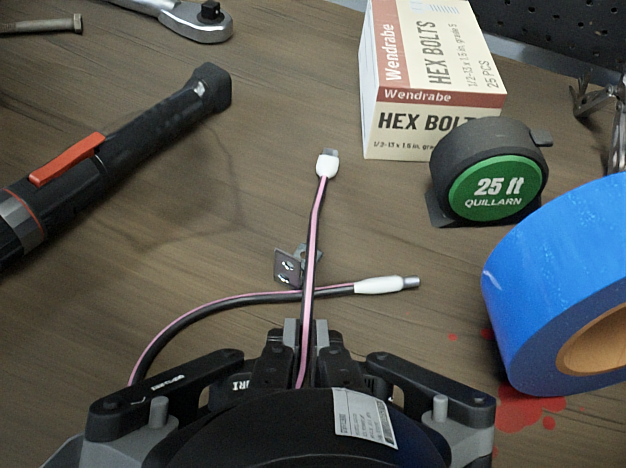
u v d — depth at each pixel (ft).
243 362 0.580
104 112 1.145
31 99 1.111
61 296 0.778
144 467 0.377
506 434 0.776
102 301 0.792
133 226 0.927
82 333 0.741
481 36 1.422
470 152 1.041
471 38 1.400
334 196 1.129
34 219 0.785
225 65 1.410
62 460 0.540
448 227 1.133
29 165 0.966
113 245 0.882
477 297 0.996
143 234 0.919
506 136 1.069
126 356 0.732
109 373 0.705
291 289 0.913
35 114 1.079
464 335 0.918
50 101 1.123
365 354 0.843
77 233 0.879
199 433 0.339
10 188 0.794
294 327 0.706
